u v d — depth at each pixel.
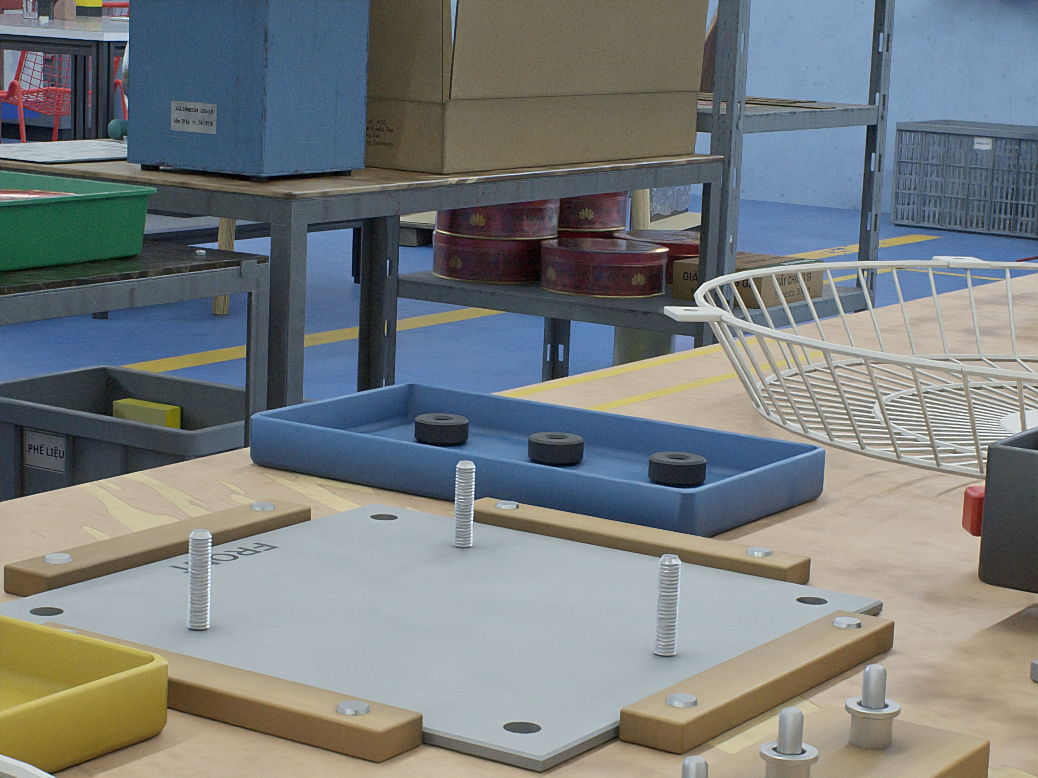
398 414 0.914
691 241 3.998
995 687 0.612
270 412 0.848
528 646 0.617
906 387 1.043
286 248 2.706
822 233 9.516
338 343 6.237
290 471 0.835
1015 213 10.172
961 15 10.196
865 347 1.179
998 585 0.665
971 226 9.922
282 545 0.712
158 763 0.527
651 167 3.362
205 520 0.722
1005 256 8.969
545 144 3.190
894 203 9.919
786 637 0.621
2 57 10.743
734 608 0.663
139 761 0.528
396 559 0.701
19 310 2.361
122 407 3.235
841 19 10.502
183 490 0.798
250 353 2.675
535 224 3.917
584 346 6.363
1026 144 10.108
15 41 6.530
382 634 0.622
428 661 0.599
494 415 0.899
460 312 6.892
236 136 2.790
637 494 0.755
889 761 0.506
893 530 0.784
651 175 3.366
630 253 3.796
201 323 6.478
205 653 0.598
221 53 2.787
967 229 9.741
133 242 2.602
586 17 3.217
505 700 0.570
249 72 2.768
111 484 0.803
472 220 3.902
